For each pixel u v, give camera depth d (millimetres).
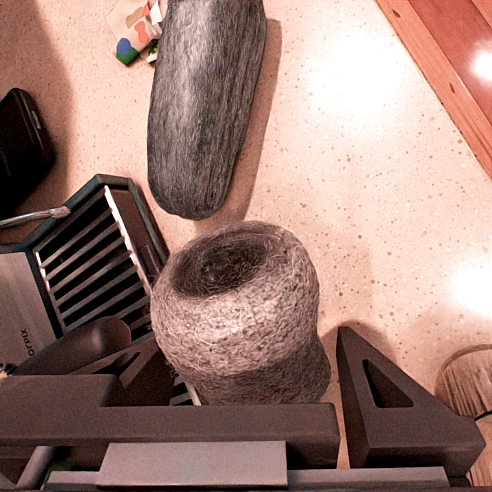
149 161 247
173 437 70
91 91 380
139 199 338
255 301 80
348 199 265
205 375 89
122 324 176
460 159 230
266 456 67
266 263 87
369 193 258
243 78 261
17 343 308
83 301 329
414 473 67
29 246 359
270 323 80
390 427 91
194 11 214
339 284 271
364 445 93
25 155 403
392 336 256
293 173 283
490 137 953
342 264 270
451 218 235
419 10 1010
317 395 123
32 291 342
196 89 220
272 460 67
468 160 228
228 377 87
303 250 95
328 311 277
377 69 250
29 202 440
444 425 91
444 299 240
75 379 83
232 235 107
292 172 283
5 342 300
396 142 247
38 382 83
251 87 277
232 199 309
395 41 243
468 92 970
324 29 265
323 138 270
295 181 282
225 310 80
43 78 415
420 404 96
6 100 412
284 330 82
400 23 1035
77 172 397
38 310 338
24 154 404
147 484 64
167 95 227
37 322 331
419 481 66
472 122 970
